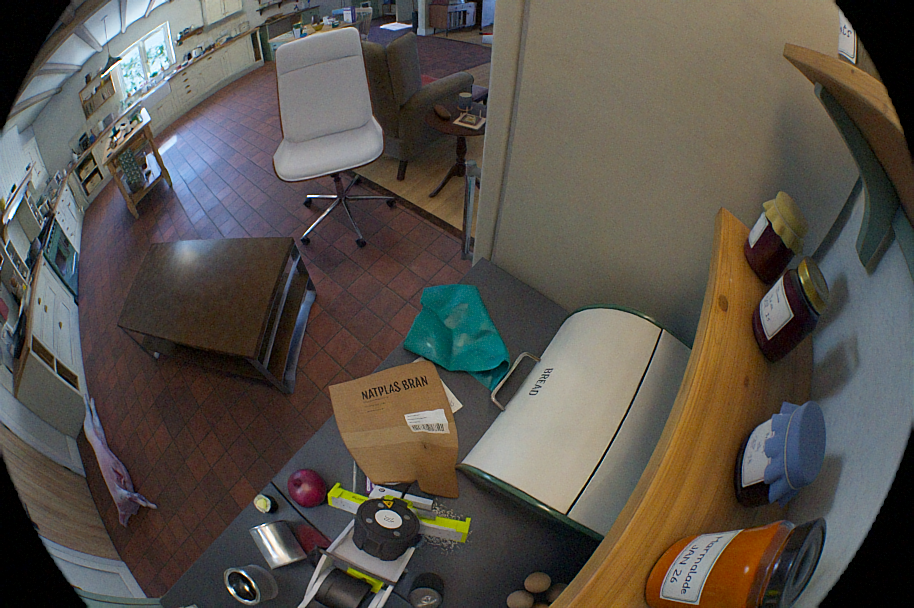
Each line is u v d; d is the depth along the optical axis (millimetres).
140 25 1809
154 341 1448
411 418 614
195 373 1539
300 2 4493
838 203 185
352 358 1666
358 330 1751
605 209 567
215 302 1297
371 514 275
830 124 133
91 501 721
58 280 1289
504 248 830
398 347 717
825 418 148
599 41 353
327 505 526
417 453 528
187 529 1000
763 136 260
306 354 1664
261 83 3943
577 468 421
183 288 1333
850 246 170
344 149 1689
